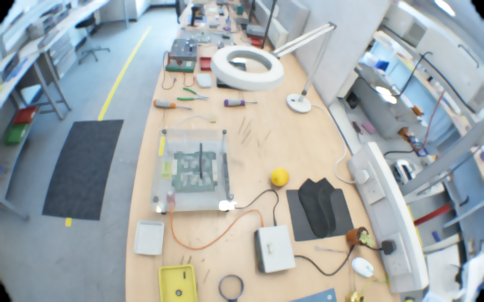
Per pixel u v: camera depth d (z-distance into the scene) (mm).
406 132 888
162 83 855
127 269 419
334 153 797
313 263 513
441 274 564
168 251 472
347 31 763
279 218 587
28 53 918
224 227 541
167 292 408
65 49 1299
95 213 1149
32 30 979
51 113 1539
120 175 1360
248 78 357
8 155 917
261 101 905
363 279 501
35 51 936
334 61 891
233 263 487
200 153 514
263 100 913
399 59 2189
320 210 607
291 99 912
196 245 497
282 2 1256
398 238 487
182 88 862
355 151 833
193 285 432
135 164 1440
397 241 489
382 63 2090
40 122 1444
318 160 756
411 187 531
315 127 871
